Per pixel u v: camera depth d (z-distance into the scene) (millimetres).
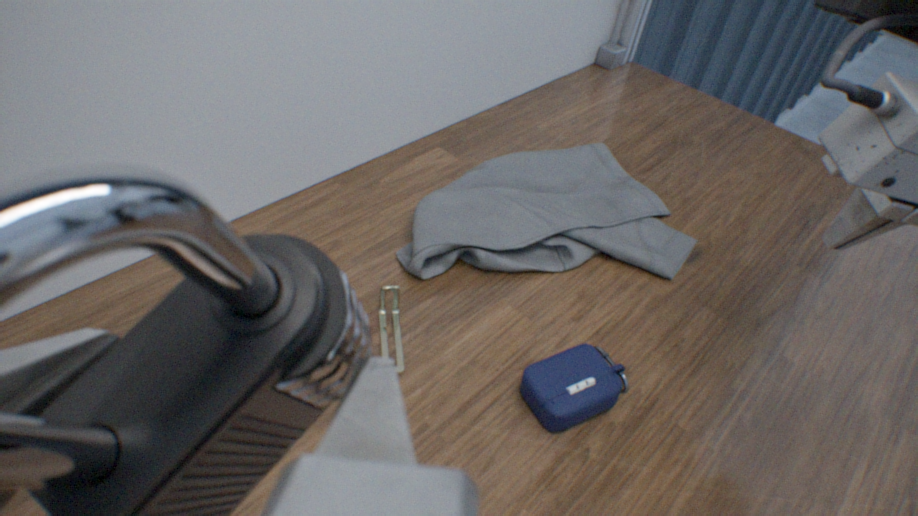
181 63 416
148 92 409
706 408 442
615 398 414
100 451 68
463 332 465
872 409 463
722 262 573
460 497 51
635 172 673
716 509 384
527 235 533
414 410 408
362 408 75
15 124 359
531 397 411
